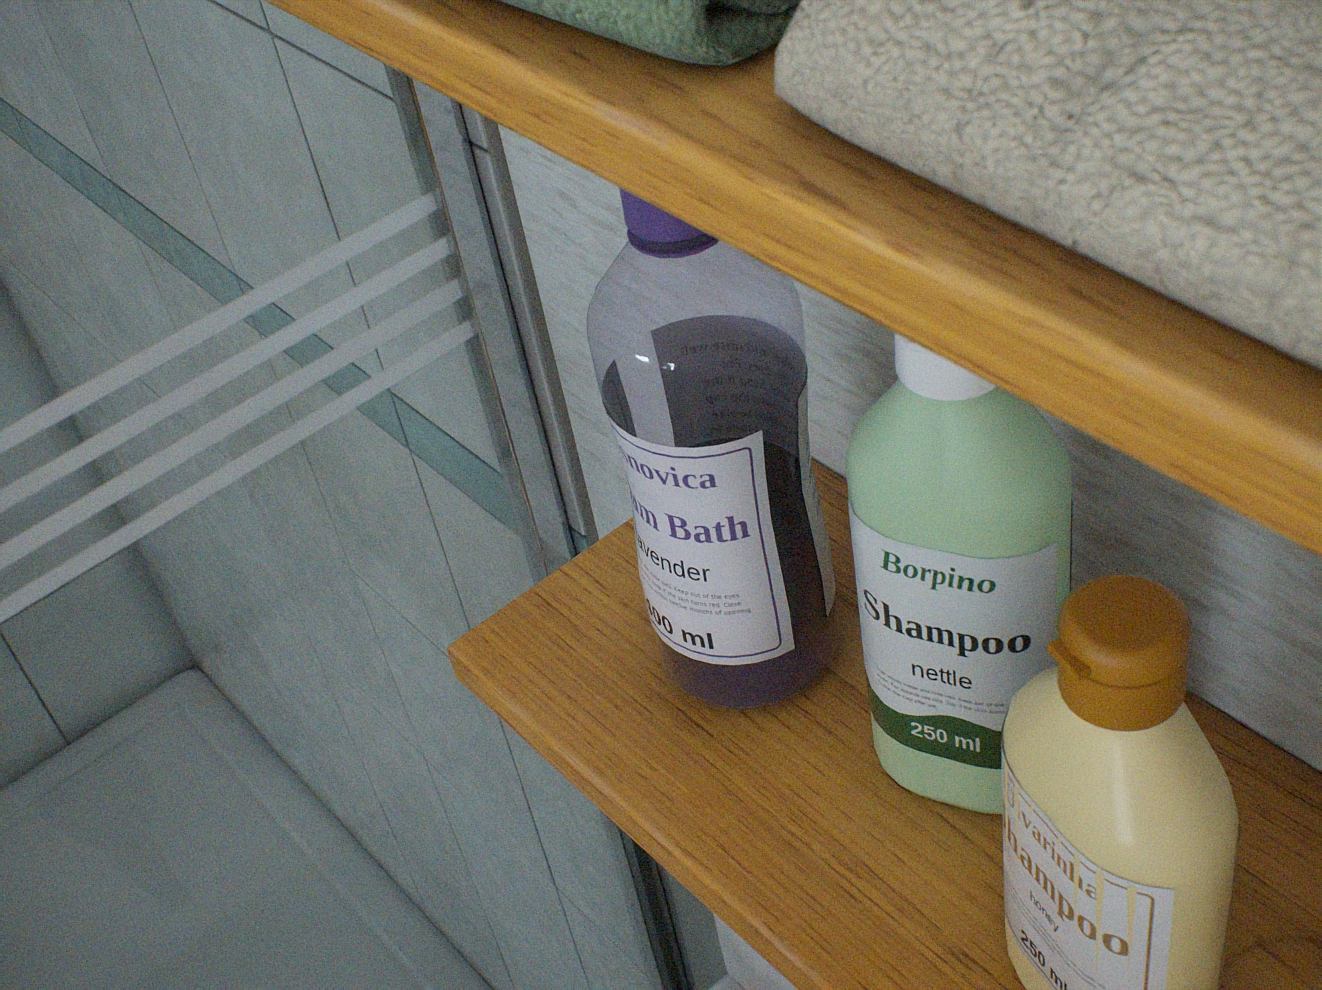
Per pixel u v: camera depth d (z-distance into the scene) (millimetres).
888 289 289
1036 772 425
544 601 654
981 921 522
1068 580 488
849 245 291
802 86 300
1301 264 232
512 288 820
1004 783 452
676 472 522
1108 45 261
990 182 271
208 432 751
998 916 523
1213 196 242
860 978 513
